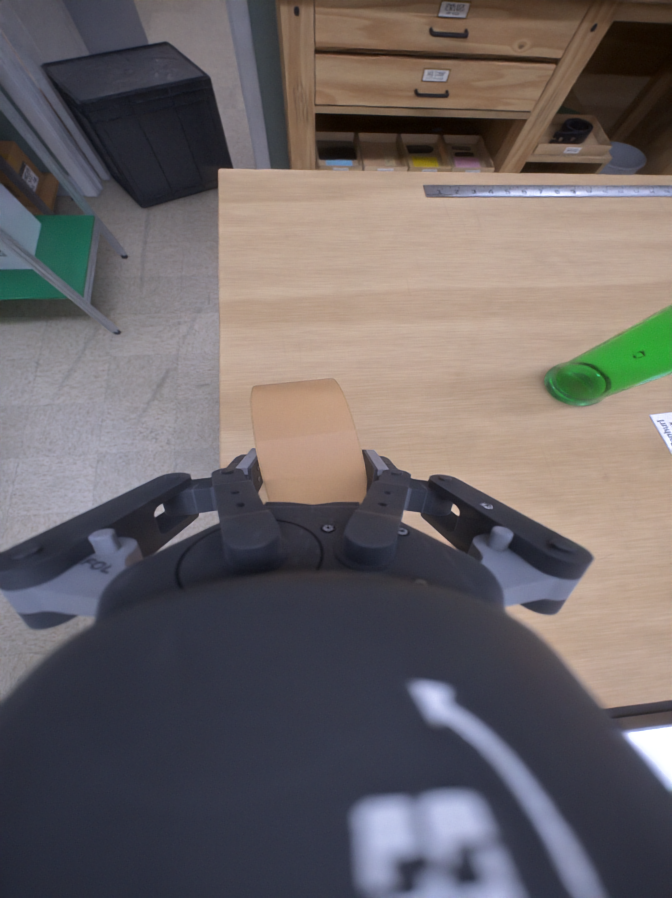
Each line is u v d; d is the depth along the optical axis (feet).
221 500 0.259
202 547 0.215
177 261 4.751
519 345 1.067
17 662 3.071
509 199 1.299
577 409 1.001
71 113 4.377
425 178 1.310
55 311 4.350
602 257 1.224
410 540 0.233
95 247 3.951
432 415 0.964
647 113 4.253
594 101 4.188
